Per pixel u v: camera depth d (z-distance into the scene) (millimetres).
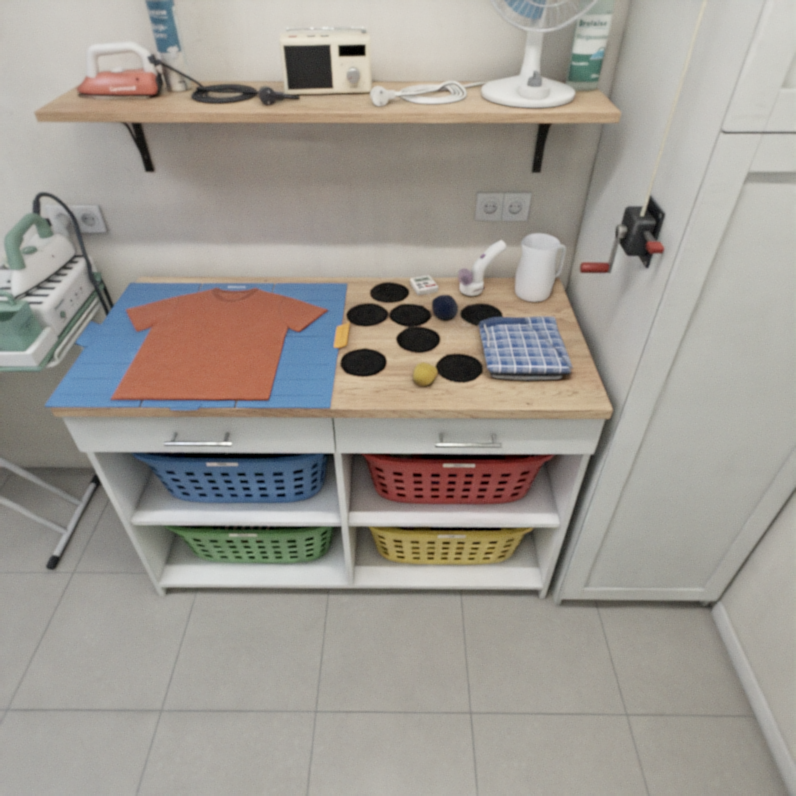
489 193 1623
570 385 1398
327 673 1772
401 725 1662
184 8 1352
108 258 1775
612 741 1630
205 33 1384
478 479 1645
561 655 1812
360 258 1767
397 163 1579
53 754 1610
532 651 1822
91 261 1692
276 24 1370
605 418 1349
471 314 1629
